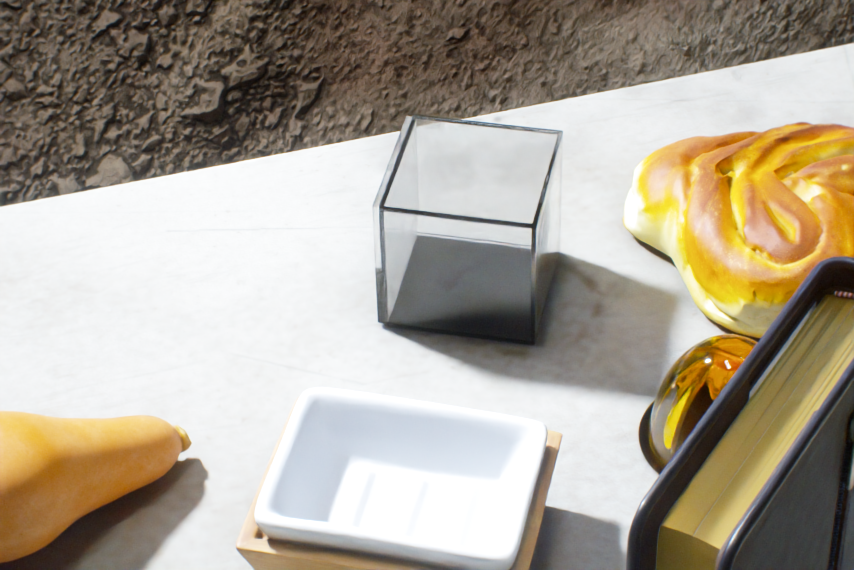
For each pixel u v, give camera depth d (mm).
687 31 1801
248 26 1685
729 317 1061
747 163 1099
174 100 1686
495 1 1738
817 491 717
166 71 1682
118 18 1664
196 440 1020
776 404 714
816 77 1232
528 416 1026
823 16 1846
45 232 1143
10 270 1120
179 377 1054
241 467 1005
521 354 1060
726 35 1814
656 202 1097
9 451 925
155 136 1690
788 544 706
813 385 721
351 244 1129
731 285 1049
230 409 1035
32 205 1161
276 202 1158
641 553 673
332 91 1720
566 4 1765
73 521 956
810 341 738
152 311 1092
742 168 1097
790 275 1036
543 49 1765
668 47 1797
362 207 1152
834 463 725
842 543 776
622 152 1183
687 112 1210
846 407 713
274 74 1702
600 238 1127
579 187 1160
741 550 658
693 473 690
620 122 1205
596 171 1171
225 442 1018
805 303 747
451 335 1072
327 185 1168
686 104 1216
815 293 754
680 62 1802
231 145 1709
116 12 1663
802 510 708
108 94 1677
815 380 723
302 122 1717
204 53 1684
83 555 966
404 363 1057
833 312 749
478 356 1059
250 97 1705
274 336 1075
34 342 1076
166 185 1172
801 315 744
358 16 1712
